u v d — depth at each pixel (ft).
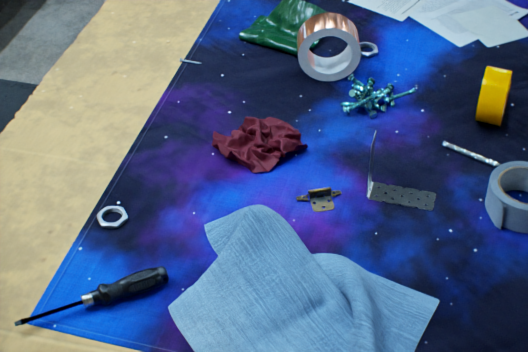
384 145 4.679
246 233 3.916
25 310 3.836
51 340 3.710
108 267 4.025
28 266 4.037
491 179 4.240
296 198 4.354
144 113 4.914
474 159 4.587
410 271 3.992
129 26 5.619
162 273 3.884
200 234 4.183
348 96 5.015
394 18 5.666
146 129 4.797
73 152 4.661
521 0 5.858
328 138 4.726
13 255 4.090
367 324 3.581
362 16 5.684
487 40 5.463
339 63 5.135
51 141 4.733
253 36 5.401
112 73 5.217
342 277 3.849
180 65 5.264
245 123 4.759
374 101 4.855
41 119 4.883
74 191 4.427
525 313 3.792
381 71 5.204
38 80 10.559
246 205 4.333
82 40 5.500
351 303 3.712
